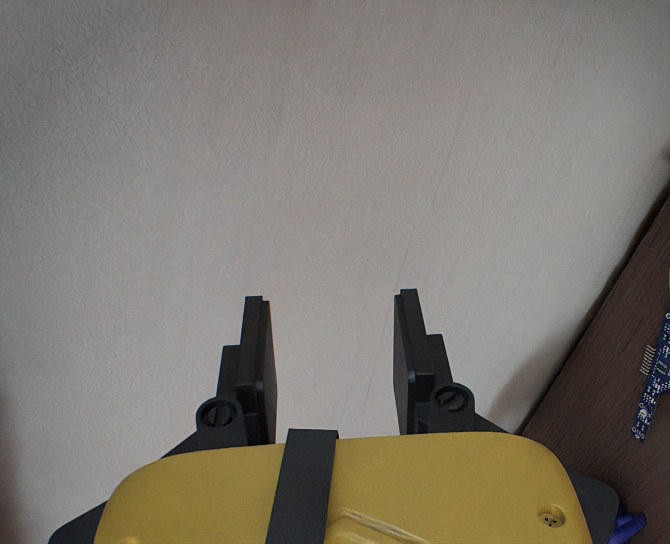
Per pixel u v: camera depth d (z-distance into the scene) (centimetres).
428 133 35.2
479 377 60.8
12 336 28.4
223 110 27.2
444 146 36.7
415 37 30.2
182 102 25.8
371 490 13.3
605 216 53.2
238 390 17.4
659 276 56.7
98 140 24.7
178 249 30.9
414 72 31.7
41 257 26.7
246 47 25.8
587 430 67.0
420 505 13.1
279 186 31.8
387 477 13.6
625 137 46.6
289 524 12.2
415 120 34.0
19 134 22.7
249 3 24.5
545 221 48.4
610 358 62.8
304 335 41.3
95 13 21.5
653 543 63.2
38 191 24.6
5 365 29.3
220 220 31.2
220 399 17.3
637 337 59.9
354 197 35.4
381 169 35.1
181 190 28.7
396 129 33.7
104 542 12.3
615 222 55.0
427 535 12.6
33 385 31.1
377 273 41.2
